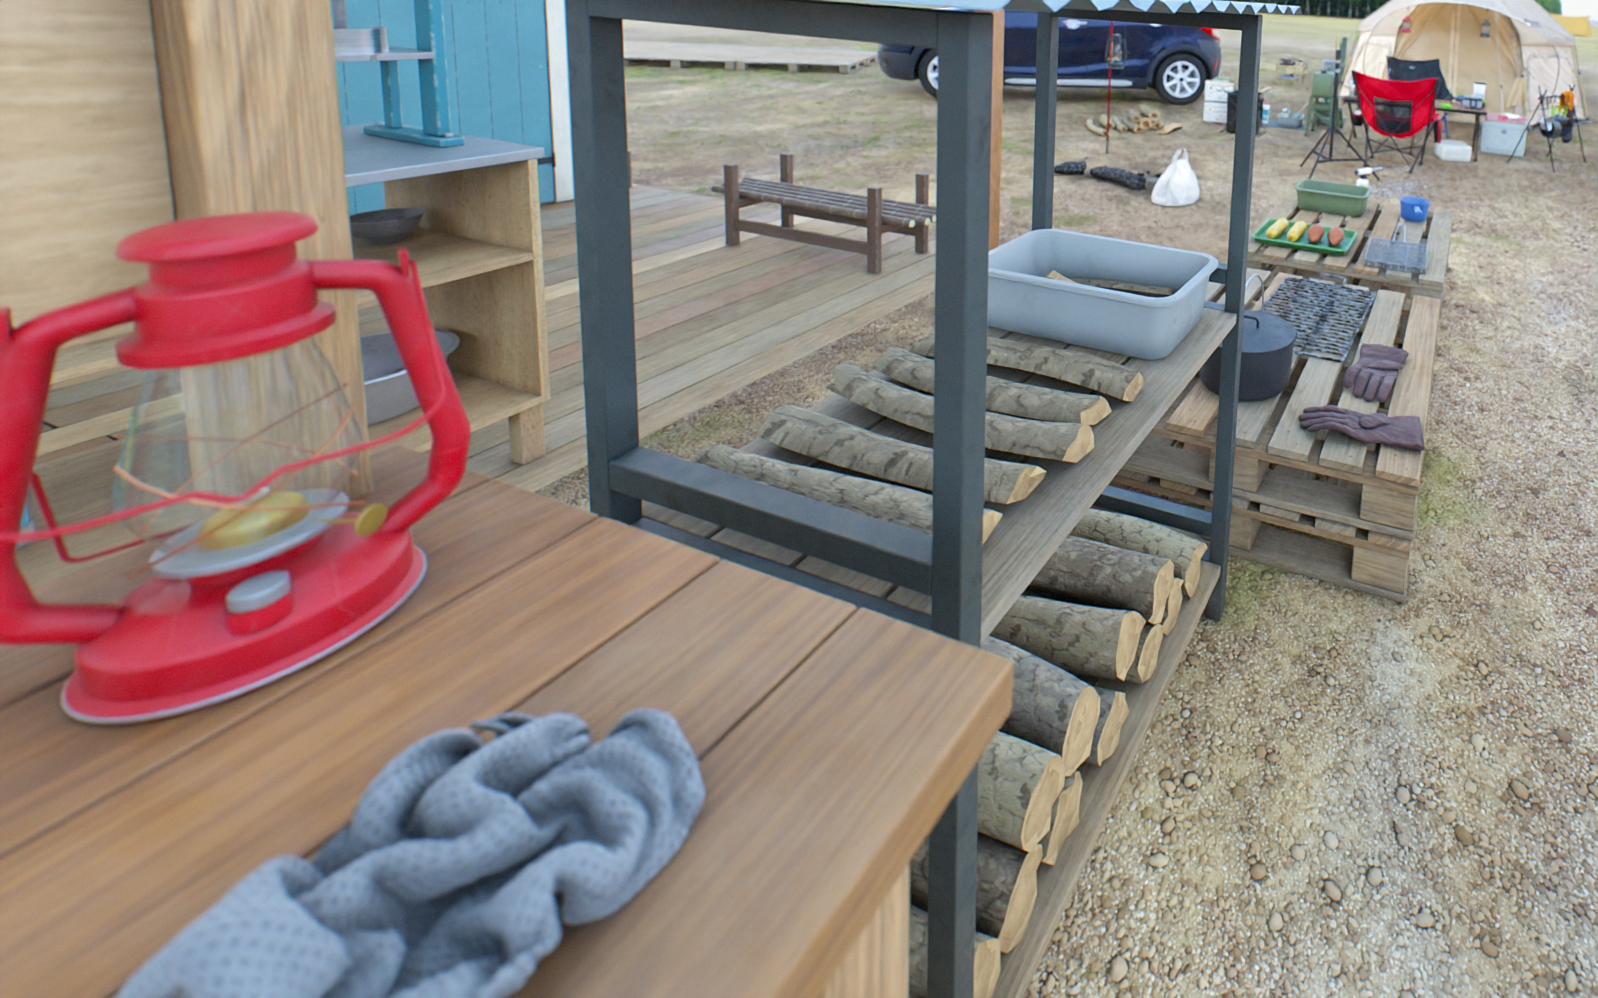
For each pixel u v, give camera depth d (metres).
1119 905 1.028
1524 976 0.979
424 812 0.332
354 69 3.091
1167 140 6.520
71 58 0.456
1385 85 5.732
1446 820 1.163
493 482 0.593
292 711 0.407
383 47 1.691
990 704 0.444
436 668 0.436
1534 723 1.332
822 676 0.446
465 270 1.687
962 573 0.650
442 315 1.936
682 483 0.741
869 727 0.418
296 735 0.394
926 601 0.719
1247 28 1.366
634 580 0.507
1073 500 0.875
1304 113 8.674
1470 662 1.450
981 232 0.629
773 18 0.646
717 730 0.411
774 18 0.646
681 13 0.676
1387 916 1.035
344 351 0.553
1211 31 8.751
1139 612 1.219
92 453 1.550
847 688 0.440
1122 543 1.431
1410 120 5.812
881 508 0.789
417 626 0.462
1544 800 1.202
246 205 0.502
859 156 5.227
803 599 0.501
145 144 0.485
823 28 0.631
